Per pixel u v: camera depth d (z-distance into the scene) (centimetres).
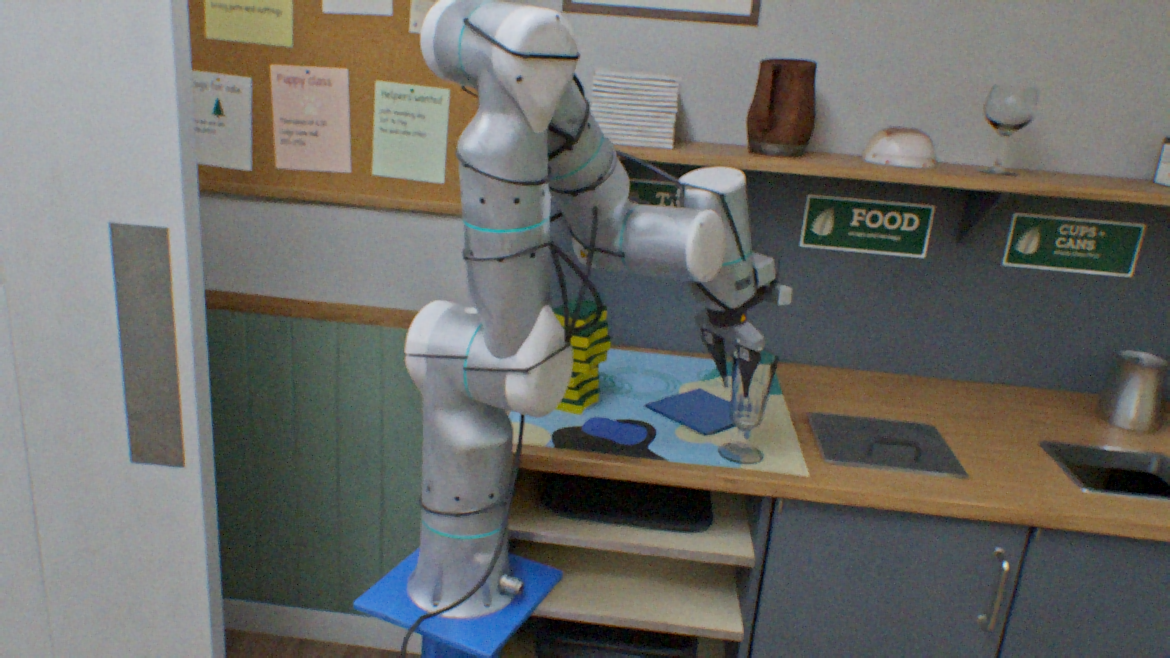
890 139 169.4
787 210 187.5
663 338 198.8
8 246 118.6
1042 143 181.3
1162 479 178.6
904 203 184.6
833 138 185.0
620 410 165.5
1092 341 189.5
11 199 116.5
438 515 121.0
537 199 102.8
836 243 188.5
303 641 235.8
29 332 122.3
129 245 117.3
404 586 129.6
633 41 183.1
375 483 220.4
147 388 123.6
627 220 125.6
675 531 156.9
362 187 196.9
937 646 151.8
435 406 116.8
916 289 189.9
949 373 194.8
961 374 194.6
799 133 168.3
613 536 153.8
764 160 165.1
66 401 125.2
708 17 179.8
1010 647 150.5
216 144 197.2
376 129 192.6
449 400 116.3
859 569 148.8
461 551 121.8
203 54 191.4
